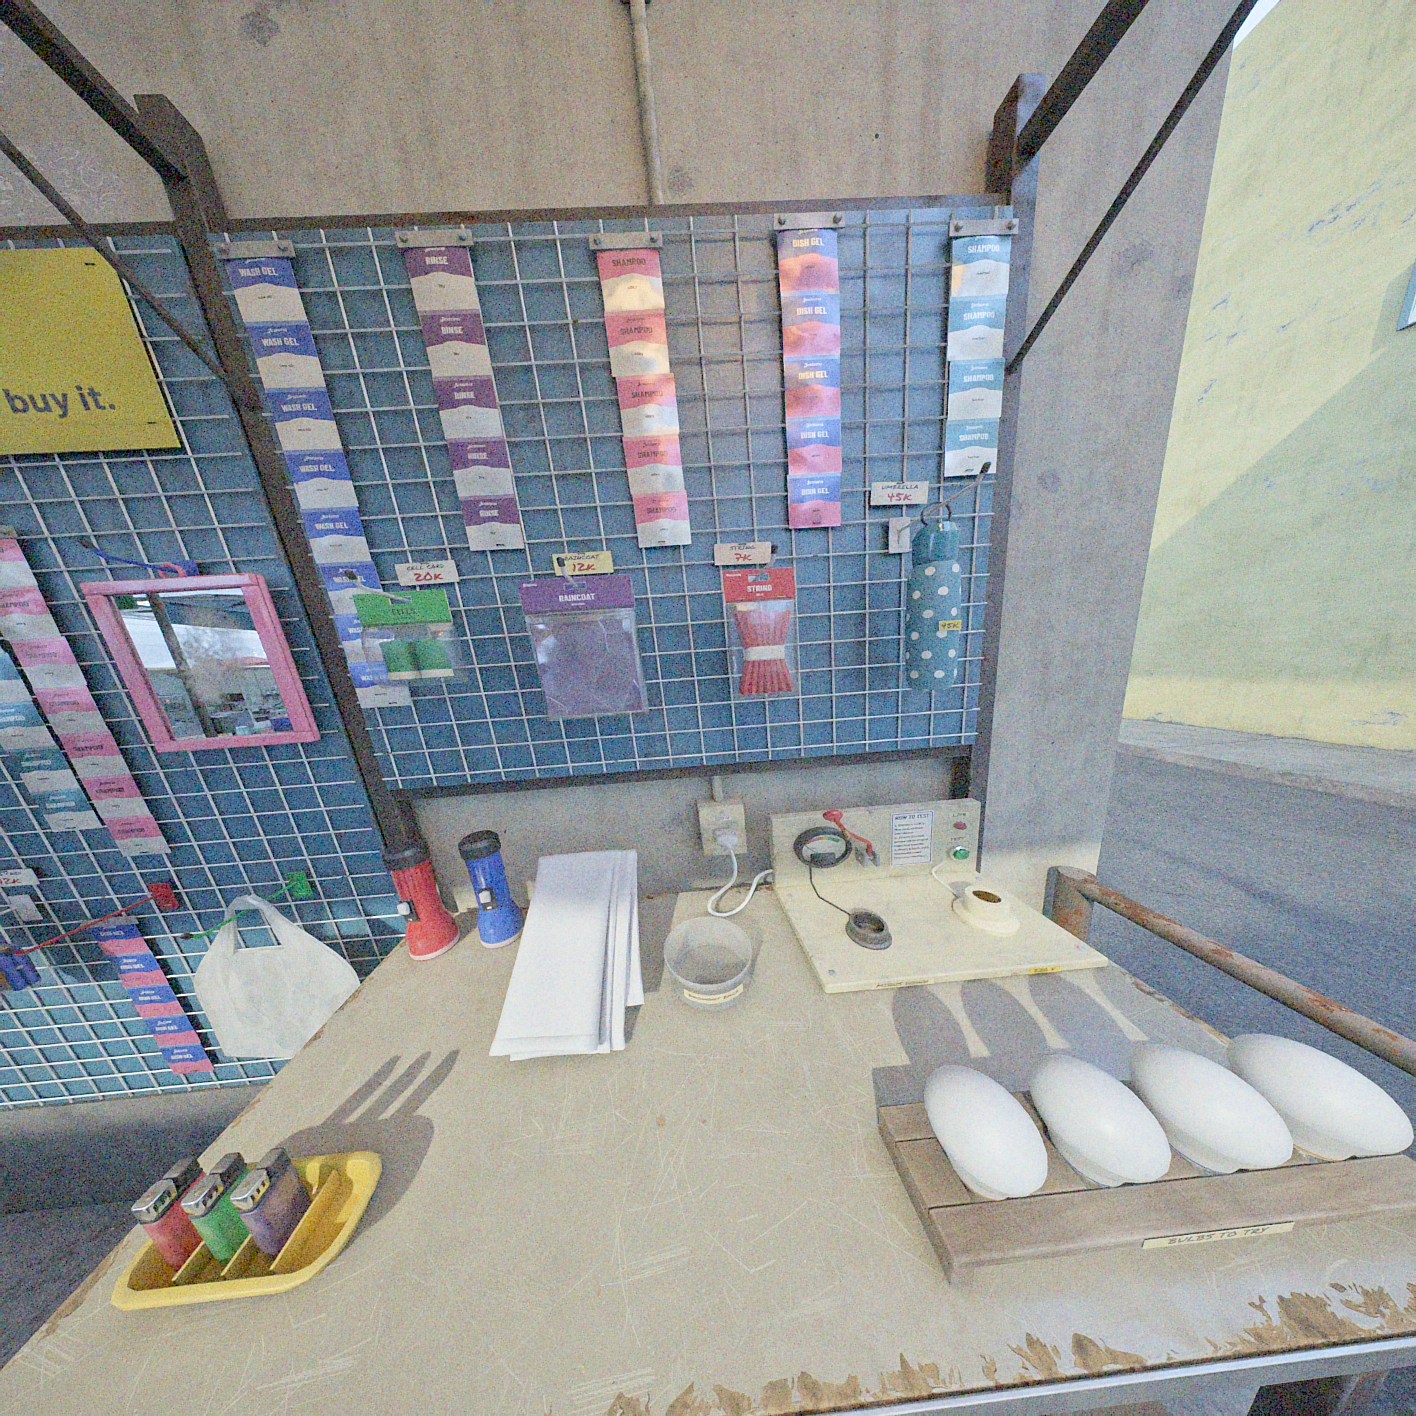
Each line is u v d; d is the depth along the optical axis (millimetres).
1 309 384
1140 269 469
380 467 441
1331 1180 221
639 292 404
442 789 547
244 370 419
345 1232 232
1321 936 1184
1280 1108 231
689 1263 222
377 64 396
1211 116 438
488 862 474
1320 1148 227
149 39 384
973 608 511
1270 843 1696
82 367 398
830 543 480
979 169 439
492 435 432
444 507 453
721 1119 291
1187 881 1482
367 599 404
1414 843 1623
